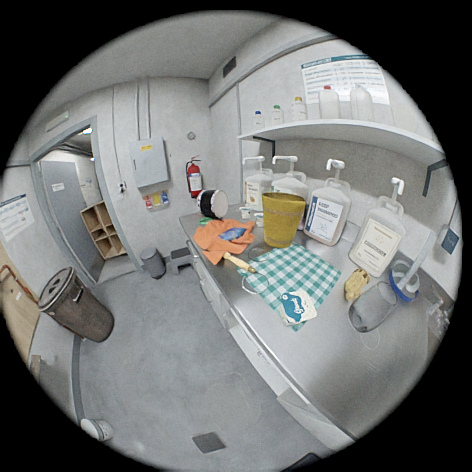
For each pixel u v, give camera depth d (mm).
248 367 650
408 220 143
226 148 1035
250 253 403
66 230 791
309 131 320
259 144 702
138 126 701
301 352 150
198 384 536
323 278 284
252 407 372
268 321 215
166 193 1243
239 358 718
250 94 494
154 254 1320
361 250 276
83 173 1210
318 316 201
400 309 107
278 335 188
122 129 639
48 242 482
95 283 1259
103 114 405
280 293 268
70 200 865
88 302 598
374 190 256
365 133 139
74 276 515
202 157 1264
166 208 1365
